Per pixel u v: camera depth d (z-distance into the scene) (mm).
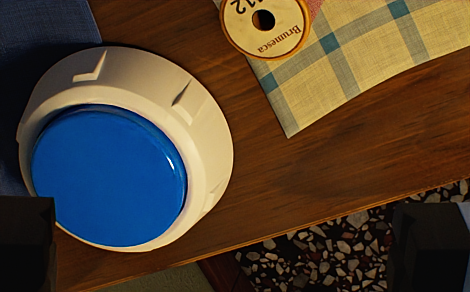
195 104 419
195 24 416
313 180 438
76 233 438
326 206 443
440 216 169
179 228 434
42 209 166
